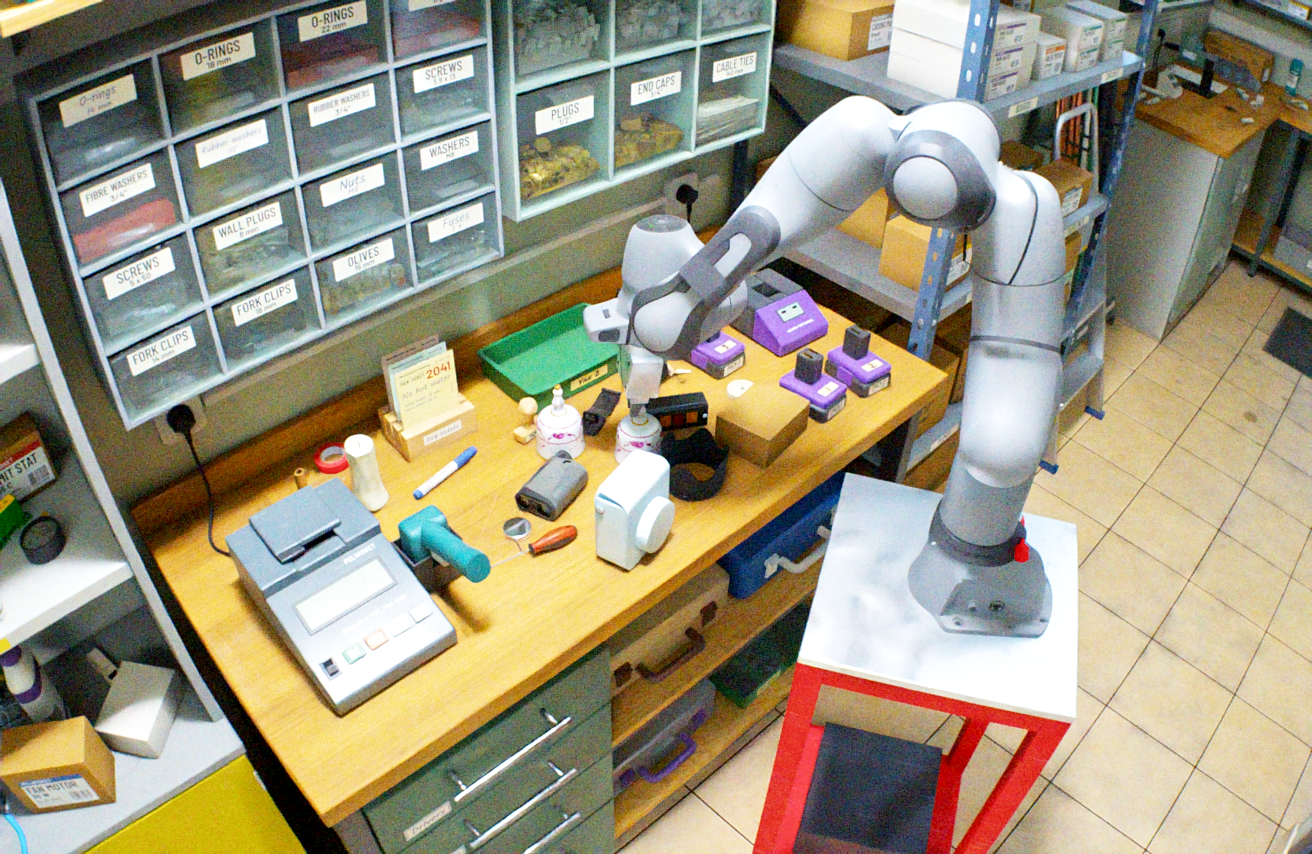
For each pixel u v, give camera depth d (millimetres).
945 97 1544
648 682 1648
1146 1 1895
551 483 1402
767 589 1822
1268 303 3817
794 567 1802
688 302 1142
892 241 1783
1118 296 3552
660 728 1859
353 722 1114
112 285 969
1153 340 3481
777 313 1735
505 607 1269
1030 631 1273
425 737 1105
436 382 1465
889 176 936
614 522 1267
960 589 1259
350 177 1147
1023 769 1271
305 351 1409
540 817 1469
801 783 1866
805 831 1676
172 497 1336
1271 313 3747
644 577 1320
